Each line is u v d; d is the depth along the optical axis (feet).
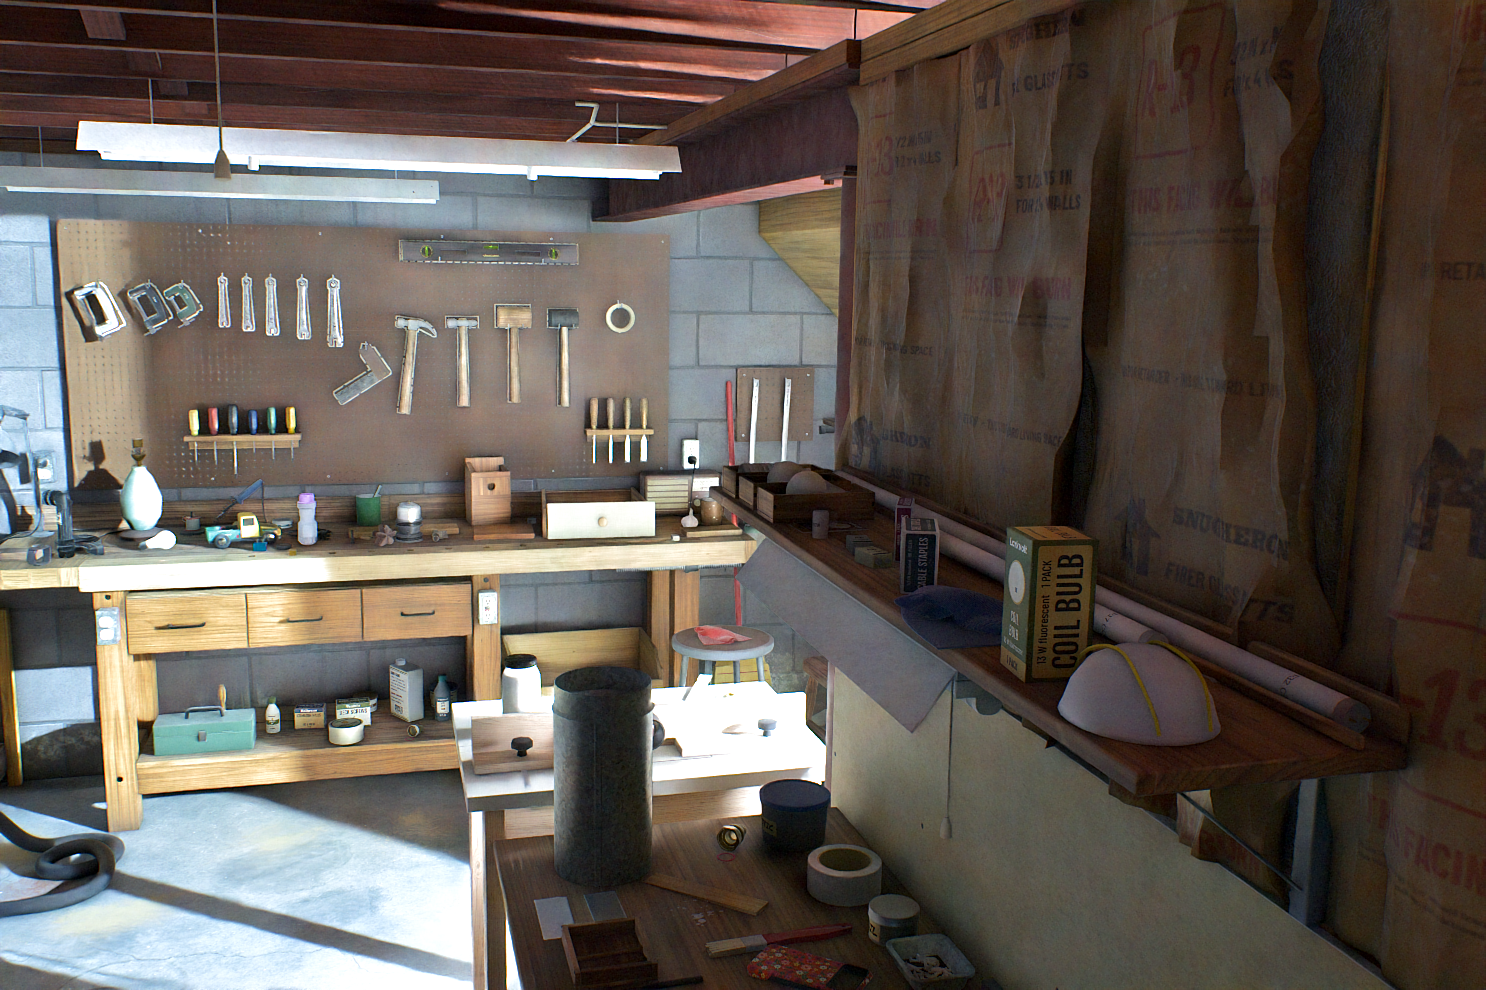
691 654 13.380
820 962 5.749
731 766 8.108
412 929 11.685
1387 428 3.399
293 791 14.689
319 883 12.521
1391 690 3.348
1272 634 3.755
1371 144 3.479
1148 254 4.370
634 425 15.967
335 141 9.099
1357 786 3.524
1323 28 3.496
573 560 14.077
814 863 6.447
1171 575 4.242
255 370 14.704
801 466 6.869
